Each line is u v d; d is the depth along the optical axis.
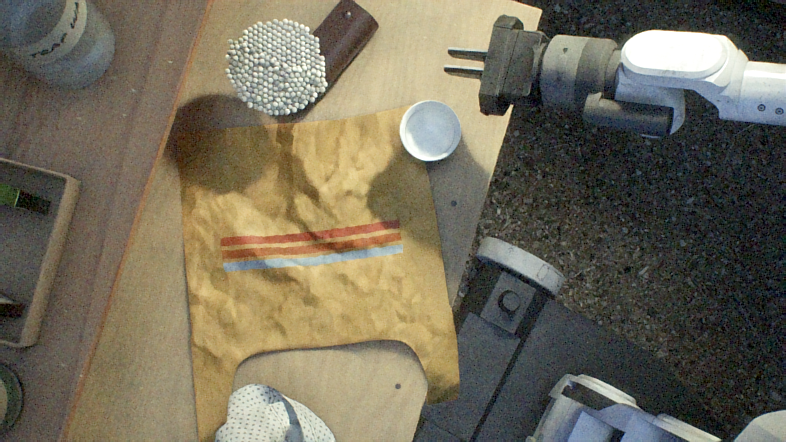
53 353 0.781
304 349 1.219
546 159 2.117
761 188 2.111
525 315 1.874
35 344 0.778
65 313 0.785
